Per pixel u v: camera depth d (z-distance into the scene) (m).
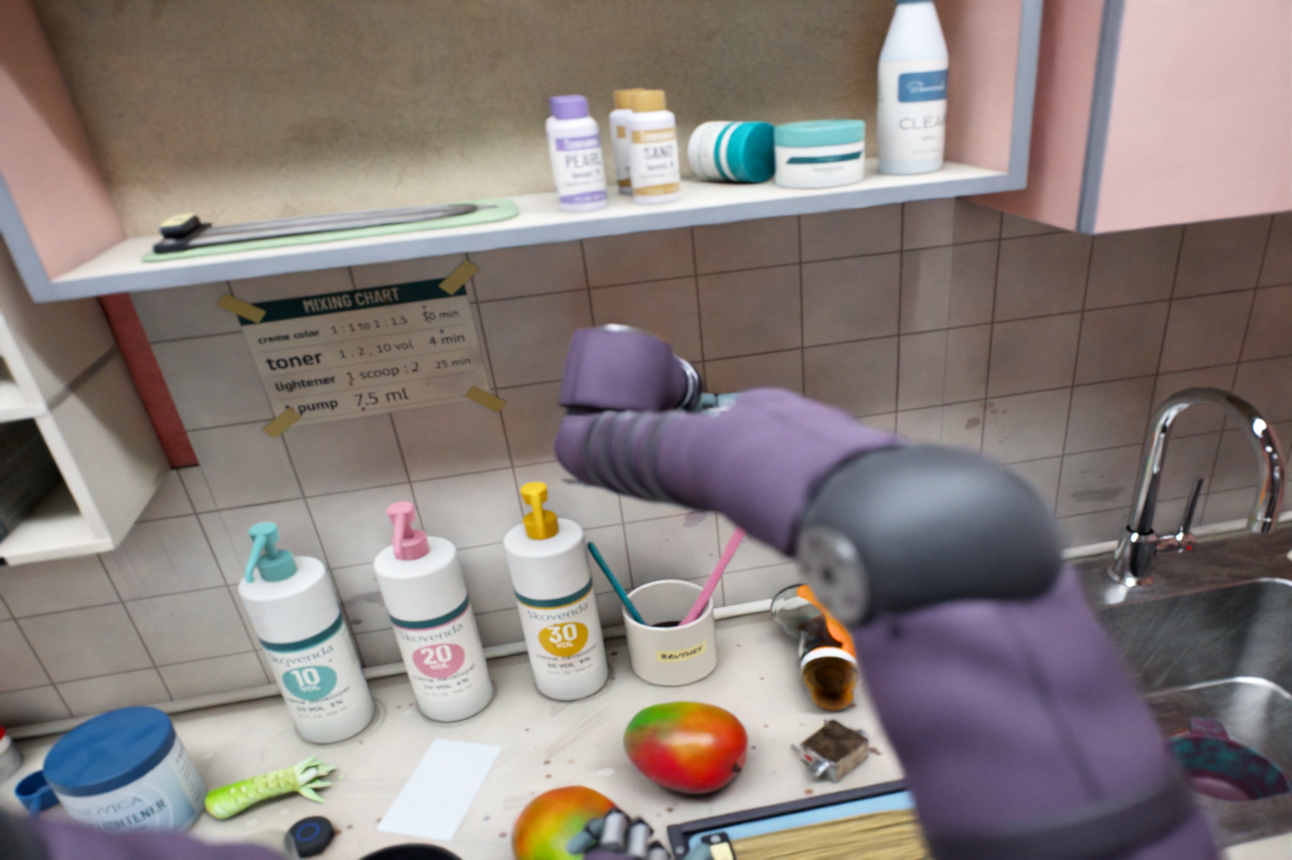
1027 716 0.297
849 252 0.931
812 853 0.782
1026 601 0.320
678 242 0.893
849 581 0.331
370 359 0.893
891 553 0.318
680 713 0.865
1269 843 0.768
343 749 0.966
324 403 0.906
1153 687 1.157
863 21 0.826
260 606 0.877
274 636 0.896
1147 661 1.135
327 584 0.918
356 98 0.780
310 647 0.910
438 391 0.922
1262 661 1.154
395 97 0.786
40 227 0.648
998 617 0.308
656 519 1.048
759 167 0.785
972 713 0.301
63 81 0.731
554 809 0.769
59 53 0.724
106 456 0.779
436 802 0.886
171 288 0.826
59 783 0.803
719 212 0.712
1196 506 1.196
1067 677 0.300
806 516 0.359
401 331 0.885
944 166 0.802
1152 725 0.308
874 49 0.840
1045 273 0.985
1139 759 0.295
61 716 1.030
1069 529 1.174
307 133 0.787
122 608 0.977
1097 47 0.674
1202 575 1.127
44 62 0.703
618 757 0.923
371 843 0.846
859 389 1.013
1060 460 1.116
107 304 0.831
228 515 0.947
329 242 0.696
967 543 0.313
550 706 1.003
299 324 0.863
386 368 0.900
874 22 0.828
